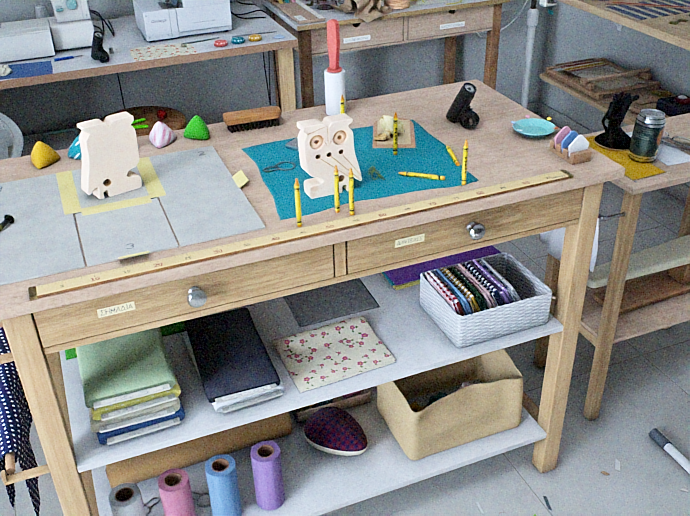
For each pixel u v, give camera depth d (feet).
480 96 6.224
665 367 7.643
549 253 6.516
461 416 6.078
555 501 6.292
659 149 6.307
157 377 4.741
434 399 6.504
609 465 6.599
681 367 7.637
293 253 4.499
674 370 7.602
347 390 5.205
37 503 5.087
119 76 10.309
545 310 5.652
